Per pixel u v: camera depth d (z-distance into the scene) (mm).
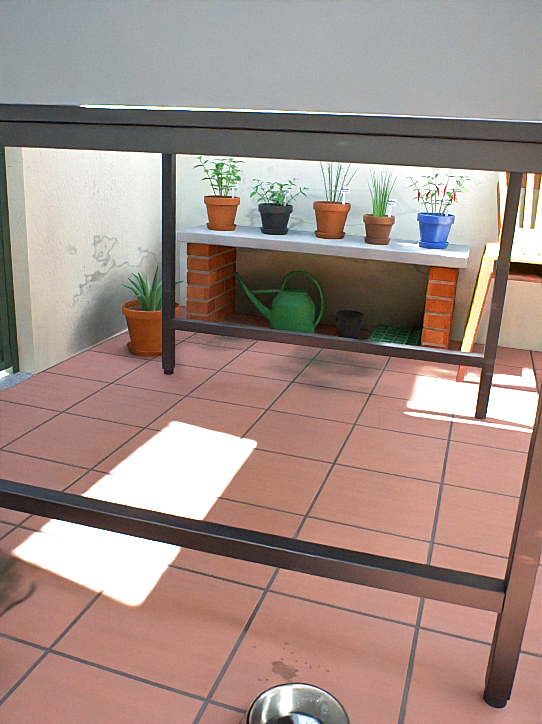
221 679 1083
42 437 1930
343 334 3058
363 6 802
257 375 2542
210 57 870
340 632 1202
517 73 776
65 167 2440
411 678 1101
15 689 1039
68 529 1481
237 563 1390
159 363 2626
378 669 1118
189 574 1347
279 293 3110
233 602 1270
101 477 1718
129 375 2476
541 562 1438
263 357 2763
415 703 1050
